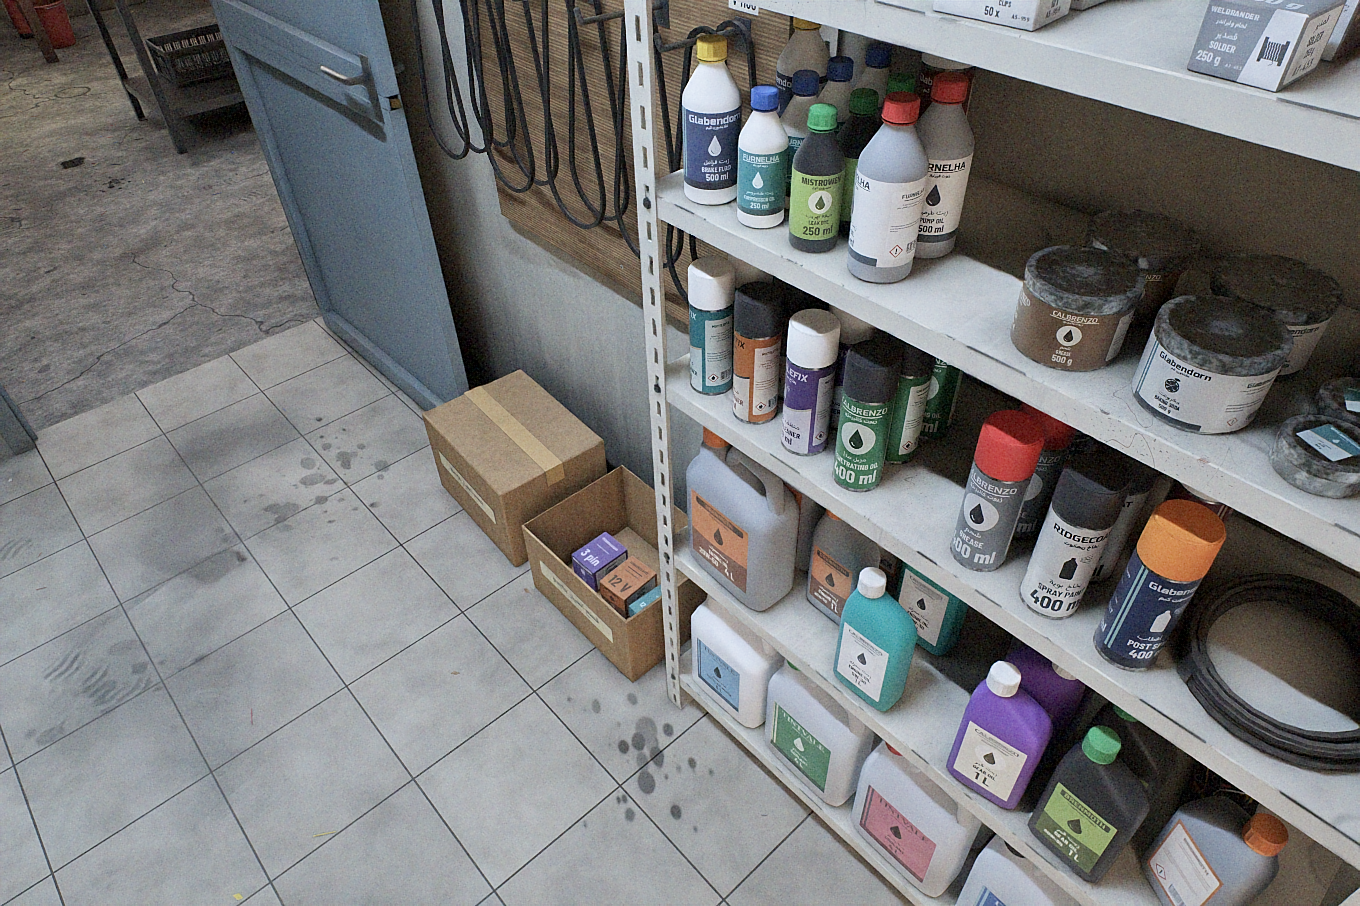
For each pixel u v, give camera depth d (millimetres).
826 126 905
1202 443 737
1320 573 1013
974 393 1276
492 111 1926
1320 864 1138
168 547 2280
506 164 1989
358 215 2372
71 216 3720
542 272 2172
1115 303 763
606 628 1900
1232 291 769
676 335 1853
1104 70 637
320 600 2138
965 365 863
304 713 1905
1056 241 998
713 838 1682
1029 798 1212
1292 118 565
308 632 2067
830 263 972
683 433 2023
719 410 1259
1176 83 606
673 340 1871
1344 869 1221
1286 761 842
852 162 961
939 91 873
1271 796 829
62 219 3701
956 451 1183
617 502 2214
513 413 2251
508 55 1579
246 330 3036
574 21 1447
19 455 2567
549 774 1787
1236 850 959
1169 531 805
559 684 1946
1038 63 671
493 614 2095
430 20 2006
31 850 1693
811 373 1090
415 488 2426
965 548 1016
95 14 4209
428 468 2487
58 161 4155
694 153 1043
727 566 1445
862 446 1077
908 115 833
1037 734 1085
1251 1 564
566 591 1985
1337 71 600
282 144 2551
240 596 2153
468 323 2688
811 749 1533
